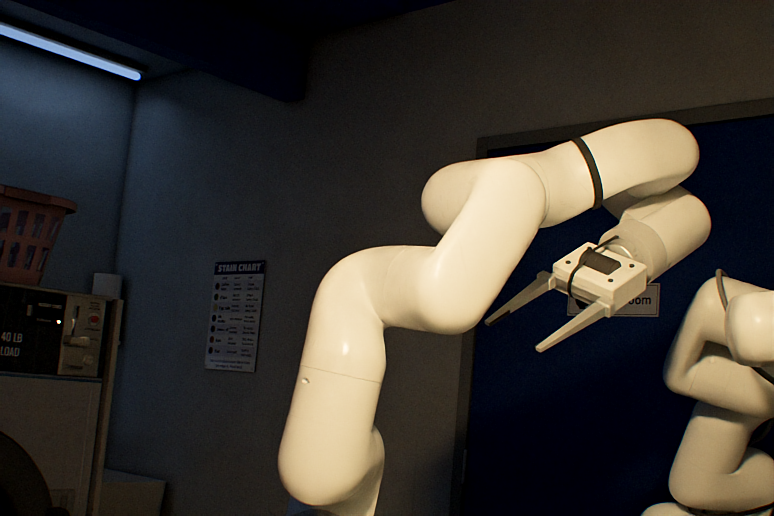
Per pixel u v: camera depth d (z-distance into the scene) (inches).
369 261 39.61
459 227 36.59
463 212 36.88
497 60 121.39
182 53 128.67
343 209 135.54
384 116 132.98
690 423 54.83
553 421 108.35
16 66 158.77
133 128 174.19
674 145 43.21
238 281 147.84
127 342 165.36
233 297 148.05
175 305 157.95
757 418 51.75
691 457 54.46
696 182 101.38
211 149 157.87
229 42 134.24
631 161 42.04
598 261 42.11
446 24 127.98
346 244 134.11
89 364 98.85
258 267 145.24
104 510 142.43
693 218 44.78
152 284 163.08
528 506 108.83
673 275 101.52
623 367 103.71
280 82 141.12
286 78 142.01
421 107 128.69
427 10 130.64
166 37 126.47
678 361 50.02
